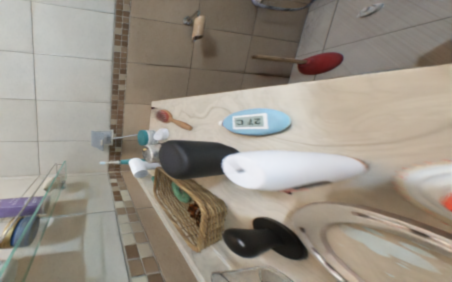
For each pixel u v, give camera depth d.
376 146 0.137
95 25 0.580
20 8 0.526
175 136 0.474
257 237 0.189
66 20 0.559
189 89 0.708
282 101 0.206
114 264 0.289
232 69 0.727
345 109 0.154
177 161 0.235
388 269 0.130
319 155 0.121
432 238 0.111
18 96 0.581
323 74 0.685
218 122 0.311
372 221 0.132
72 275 0.268
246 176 0.111
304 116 0.184
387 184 0.131
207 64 0.698
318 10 0.705
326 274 0.164
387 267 0.130
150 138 0.586
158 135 0.546
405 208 0.123
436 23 0.459
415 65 0.488
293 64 0.789
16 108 0.588
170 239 0.349
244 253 0.176
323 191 0.167
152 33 0.625
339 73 0.640
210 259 0.292
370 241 0.138
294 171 0.100
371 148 0.139
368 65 0.572
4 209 0.343
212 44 0.683
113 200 0.501
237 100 0.271
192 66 0.687
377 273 0.135
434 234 0.108
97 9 0.570
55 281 0.258
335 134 0.160
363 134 0.143
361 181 0.144
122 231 0.368
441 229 0.110
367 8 0.566
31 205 0.356
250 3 0.677
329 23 0.671
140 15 0.602
